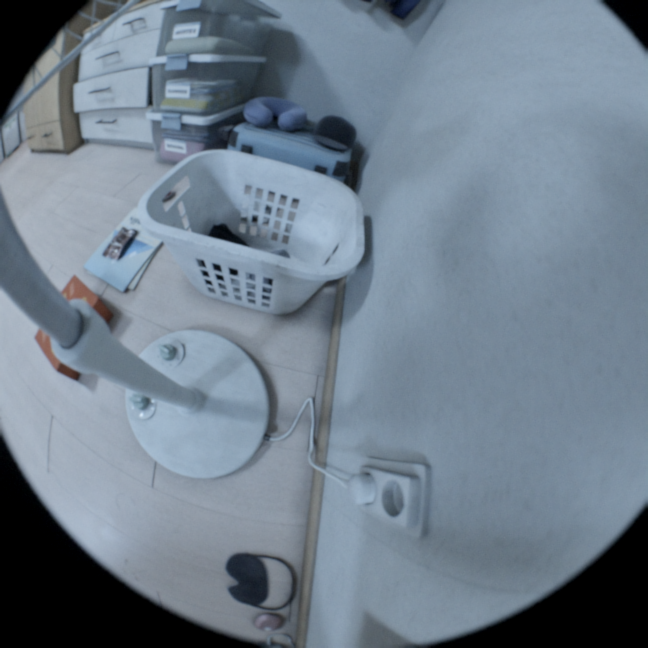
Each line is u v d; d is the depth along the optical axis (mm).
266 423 374
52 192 364
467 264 192
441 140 299
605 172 64
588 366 65
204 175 462
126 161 652
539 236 119
